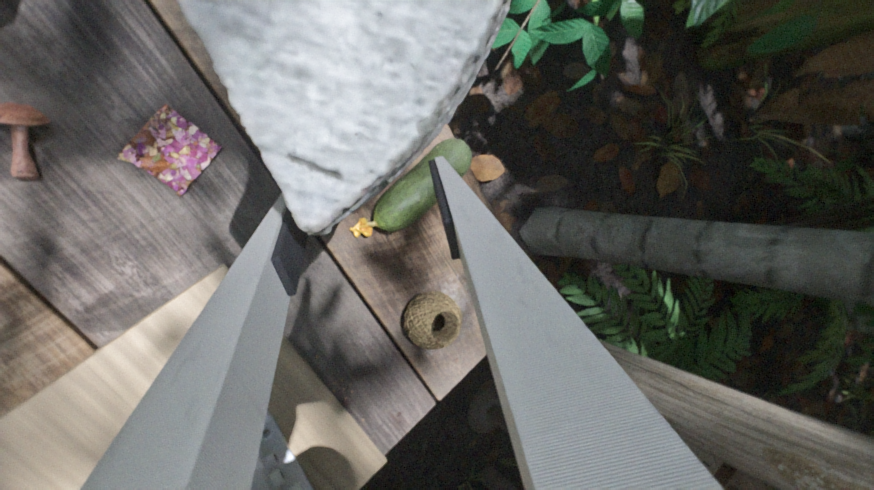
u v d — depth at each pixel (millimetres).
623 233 1184
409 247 549
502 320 68
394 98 88
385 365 551
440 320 573
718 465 625
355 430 527
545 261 1554
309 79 85
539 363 60
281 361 477
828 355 1678
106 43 387
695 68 1608
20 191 369
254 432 74
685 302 1530
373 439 553
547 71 1353
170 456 59
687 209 1641
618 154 1476
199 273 440
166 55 409
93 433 402
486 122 1375
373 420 550
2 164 362
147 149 403
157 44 405
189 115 422
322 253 498
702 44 1499
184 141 415
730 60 1555
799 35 775
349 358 527
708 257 994
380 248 530
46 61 369
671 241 1070
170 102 414
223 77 84
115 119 395
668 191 1549
